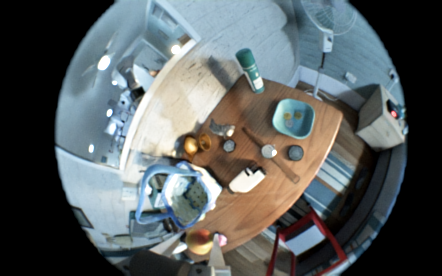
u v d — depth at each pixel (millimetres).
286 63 660
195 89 334
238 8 199
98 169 145
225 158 328
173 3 89
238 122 348
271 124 292
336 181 585
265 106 319
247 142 311
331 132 198
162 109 285
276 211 207
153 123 283
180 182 297
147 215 381
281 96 302
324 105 224
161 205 286
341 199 484
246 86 384
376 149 295
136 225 345
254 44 369
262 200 235
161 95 261
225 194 287
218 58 317
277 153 259
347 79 460
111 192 204
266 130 294
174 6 100
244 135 323
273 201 221
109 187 193
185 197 313
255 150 291
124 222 279
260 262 550
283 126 267
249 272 496
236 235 221
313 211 482
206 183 234
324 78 740
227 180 300
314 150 212
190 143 345
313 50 572
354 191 417
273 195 227
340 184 548
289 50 587
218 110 411
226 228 243
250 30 305
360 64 236
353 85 457
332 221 436
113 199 212
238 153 313
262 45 401
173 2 86
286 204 202
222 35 261
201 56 273
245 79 400
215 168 333
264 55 456
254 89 331
